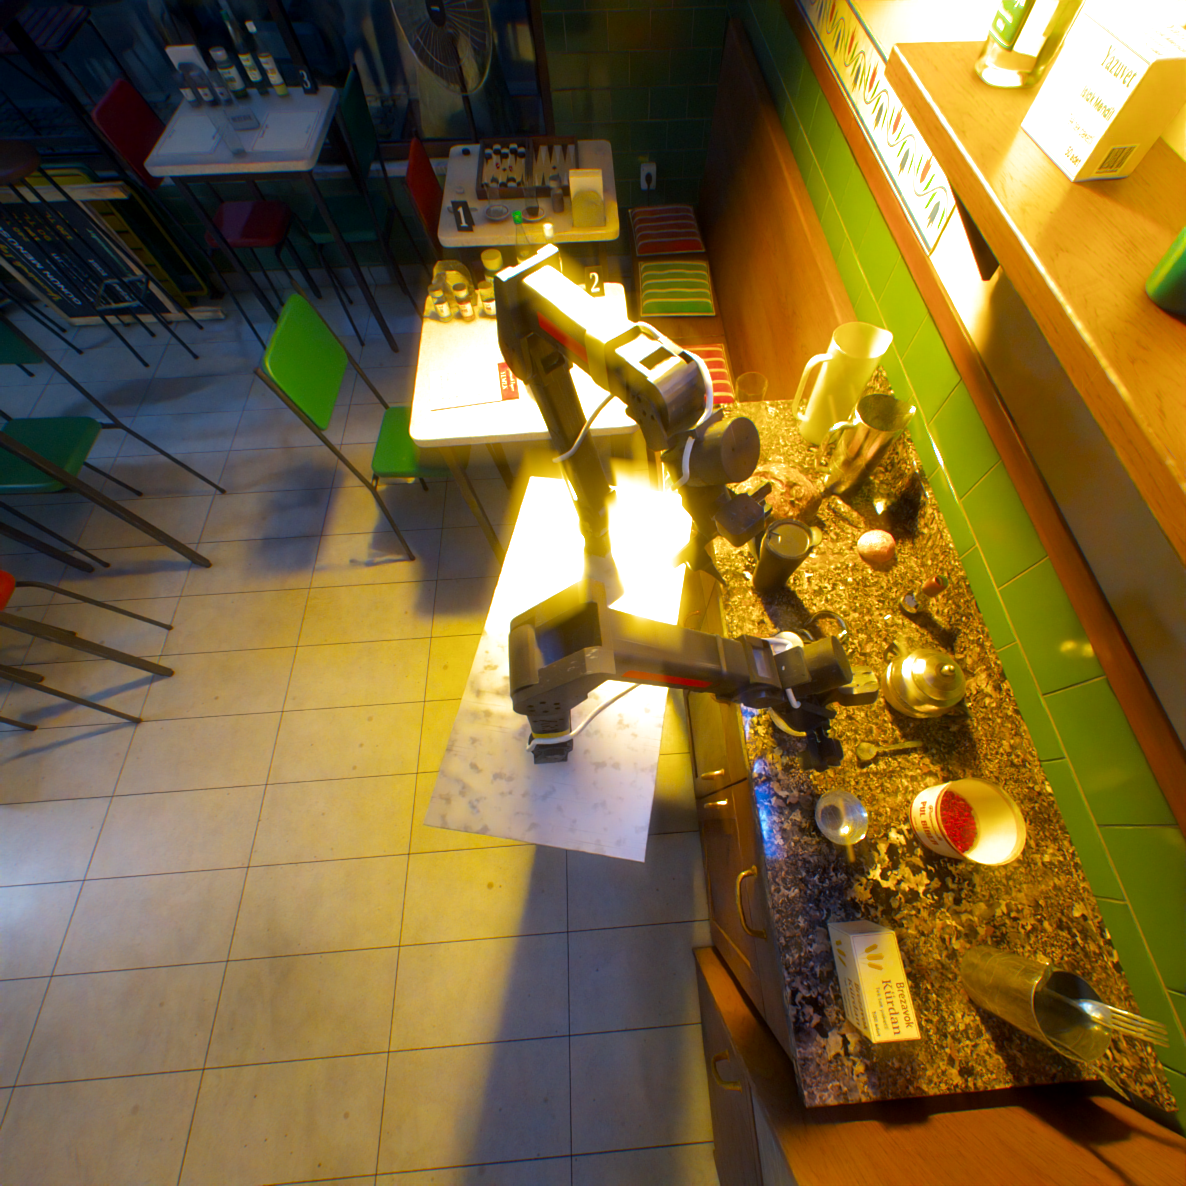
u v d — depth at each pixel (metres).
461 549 1.937
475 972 1.373
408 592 1.860
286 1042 1.310
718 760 1.063
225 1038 1.314
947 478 0.793
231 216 2.043
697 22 1.836
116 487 2.061
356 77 1.773
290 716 1.667
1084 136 0.408
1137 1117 0.532
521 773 0.703
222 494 2.048
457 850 1.500
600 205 1.464
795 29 1.223
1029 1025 0.499
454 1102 1.261
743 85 1.529
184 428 2.195
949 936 0.622
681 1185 1.198
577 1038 1.314
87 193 1.984
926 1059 0.572
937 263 0.782
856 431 0.776
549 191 1.567
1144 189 0.419
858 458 0.810
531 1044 1.309
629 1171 1.208
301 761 1.607
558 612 0.335
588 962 1.383
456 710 1.675
